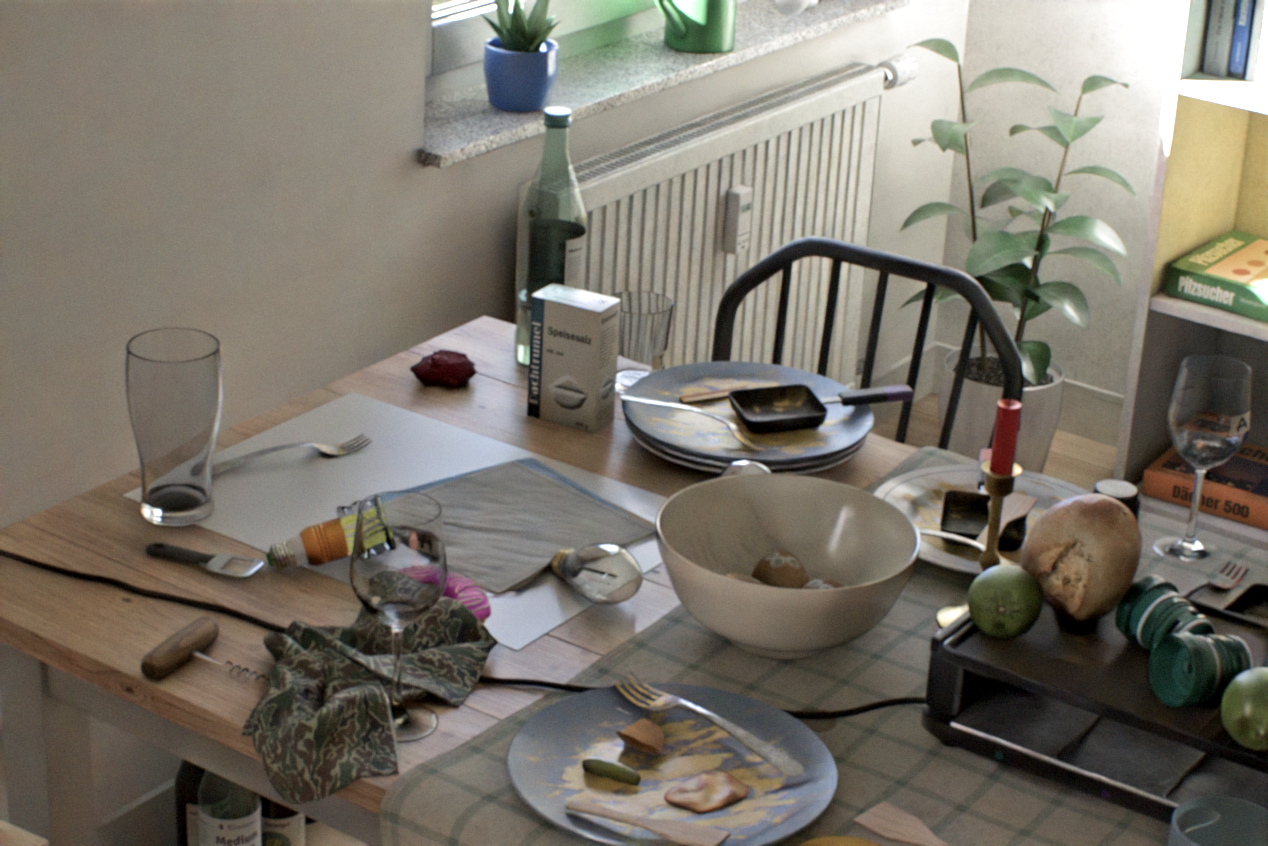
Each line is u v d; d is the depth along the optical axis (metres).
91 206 2.827
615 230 3.558
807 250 3.013
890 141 4.422
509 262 3.549
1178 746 2.066
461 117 3.440
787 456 2.578
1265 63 3.929
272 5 2.985
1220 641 2.003
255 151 3.035
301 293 3.184
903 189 4.516
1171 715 1.995
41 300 2.803
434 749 2.082
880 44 4.291
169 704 2.150
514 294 3.582
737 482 2.357
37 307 2.801
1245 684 1.923
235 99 2.978
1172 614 2.053
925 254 4.666
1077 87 4.456
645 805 2.000
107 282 2.884
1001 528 2.448
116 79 2.803
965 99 4.598
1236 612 2.358
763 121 3.809
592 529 2.467
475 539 2.435
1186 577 2.435
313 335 3.228
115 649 2.210
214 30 2.914
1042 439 4.395
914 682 2.222
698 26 3.786
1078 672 2.055
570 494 2.539
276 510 2.483
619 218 3.551
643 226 3.613
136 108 2.843
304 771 2.047
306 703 2.101
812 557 2.359
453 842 1.971
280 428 2.667
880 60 4.307
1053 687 2.019
